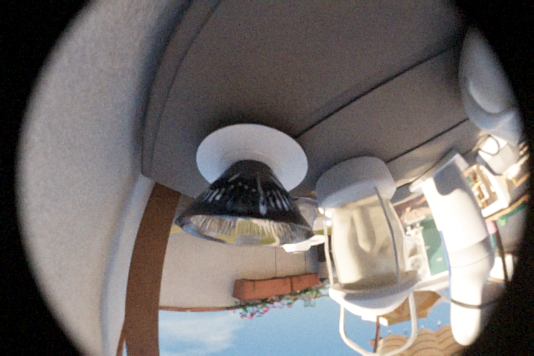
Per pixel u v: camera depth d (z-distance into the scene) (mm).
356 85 87
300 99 101
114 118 81
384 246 104
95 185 84
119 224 202
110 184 124
